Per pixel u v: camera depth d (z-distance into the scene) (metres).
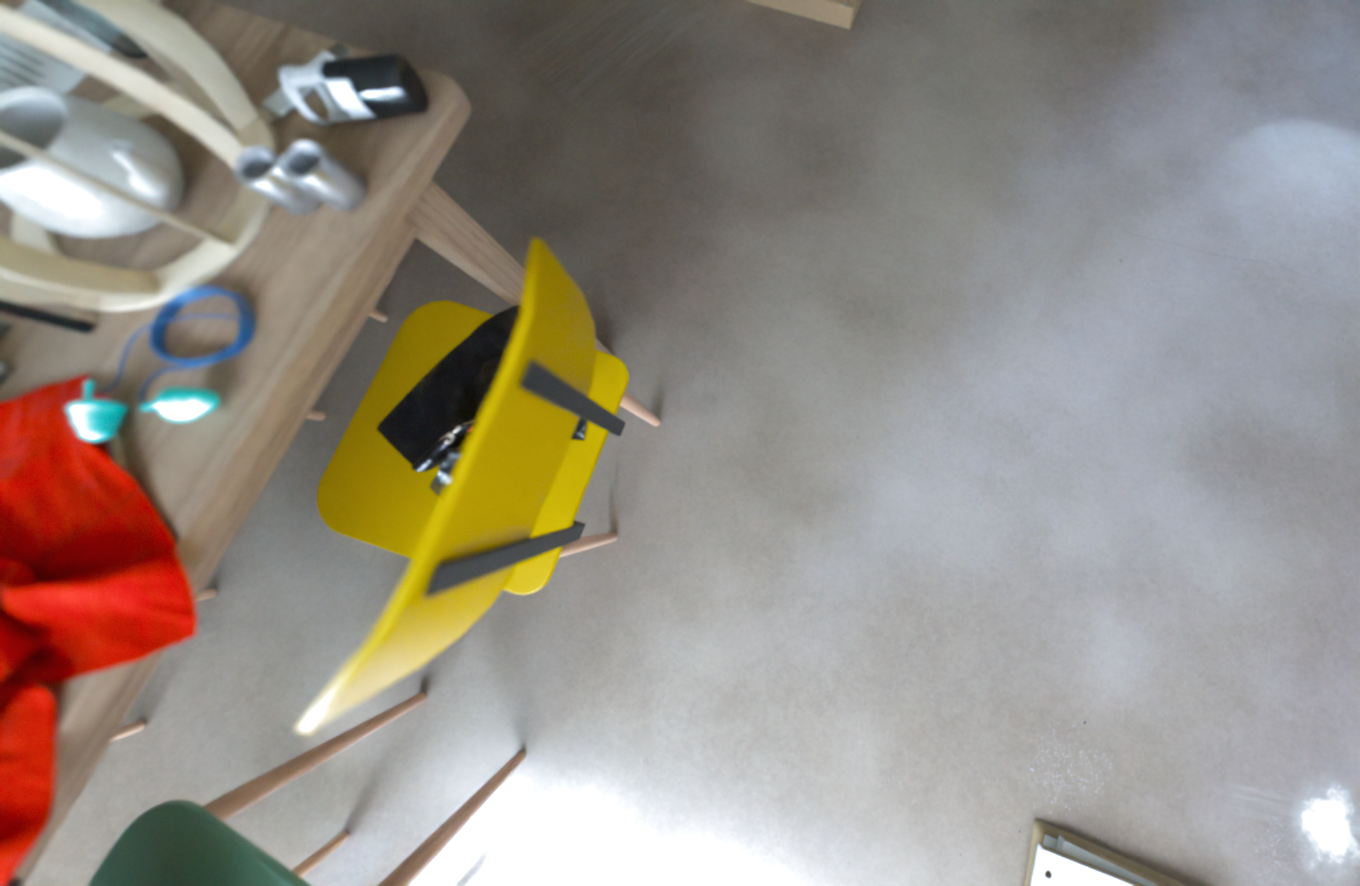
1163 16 1.408
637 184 1.318
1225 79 1.351
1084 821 0.950
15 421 0.398
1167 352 1.170
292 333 0.420
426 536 0.316
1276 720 0.982
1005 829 0.950
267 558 1.108
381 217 0.446
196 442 0.399
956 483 1.109
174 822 0.592
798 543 1.087
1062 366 1.168
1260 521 1.073
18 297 0.395
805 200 1.293
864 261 1.247
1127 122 1.326
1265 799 0.951
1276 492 1.087
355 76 0.423
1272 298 1.195
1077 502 1.092
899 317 1.208
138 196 0.414
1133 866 0.929
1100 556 1.064
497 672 1.039
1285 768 0.962
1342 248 1.222
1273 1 1.411
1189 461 1.108
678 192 1.309
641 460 1.140
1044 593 1.049
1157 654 1.016
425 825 0.976
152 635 0.372
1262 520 1.074
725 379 1.181
